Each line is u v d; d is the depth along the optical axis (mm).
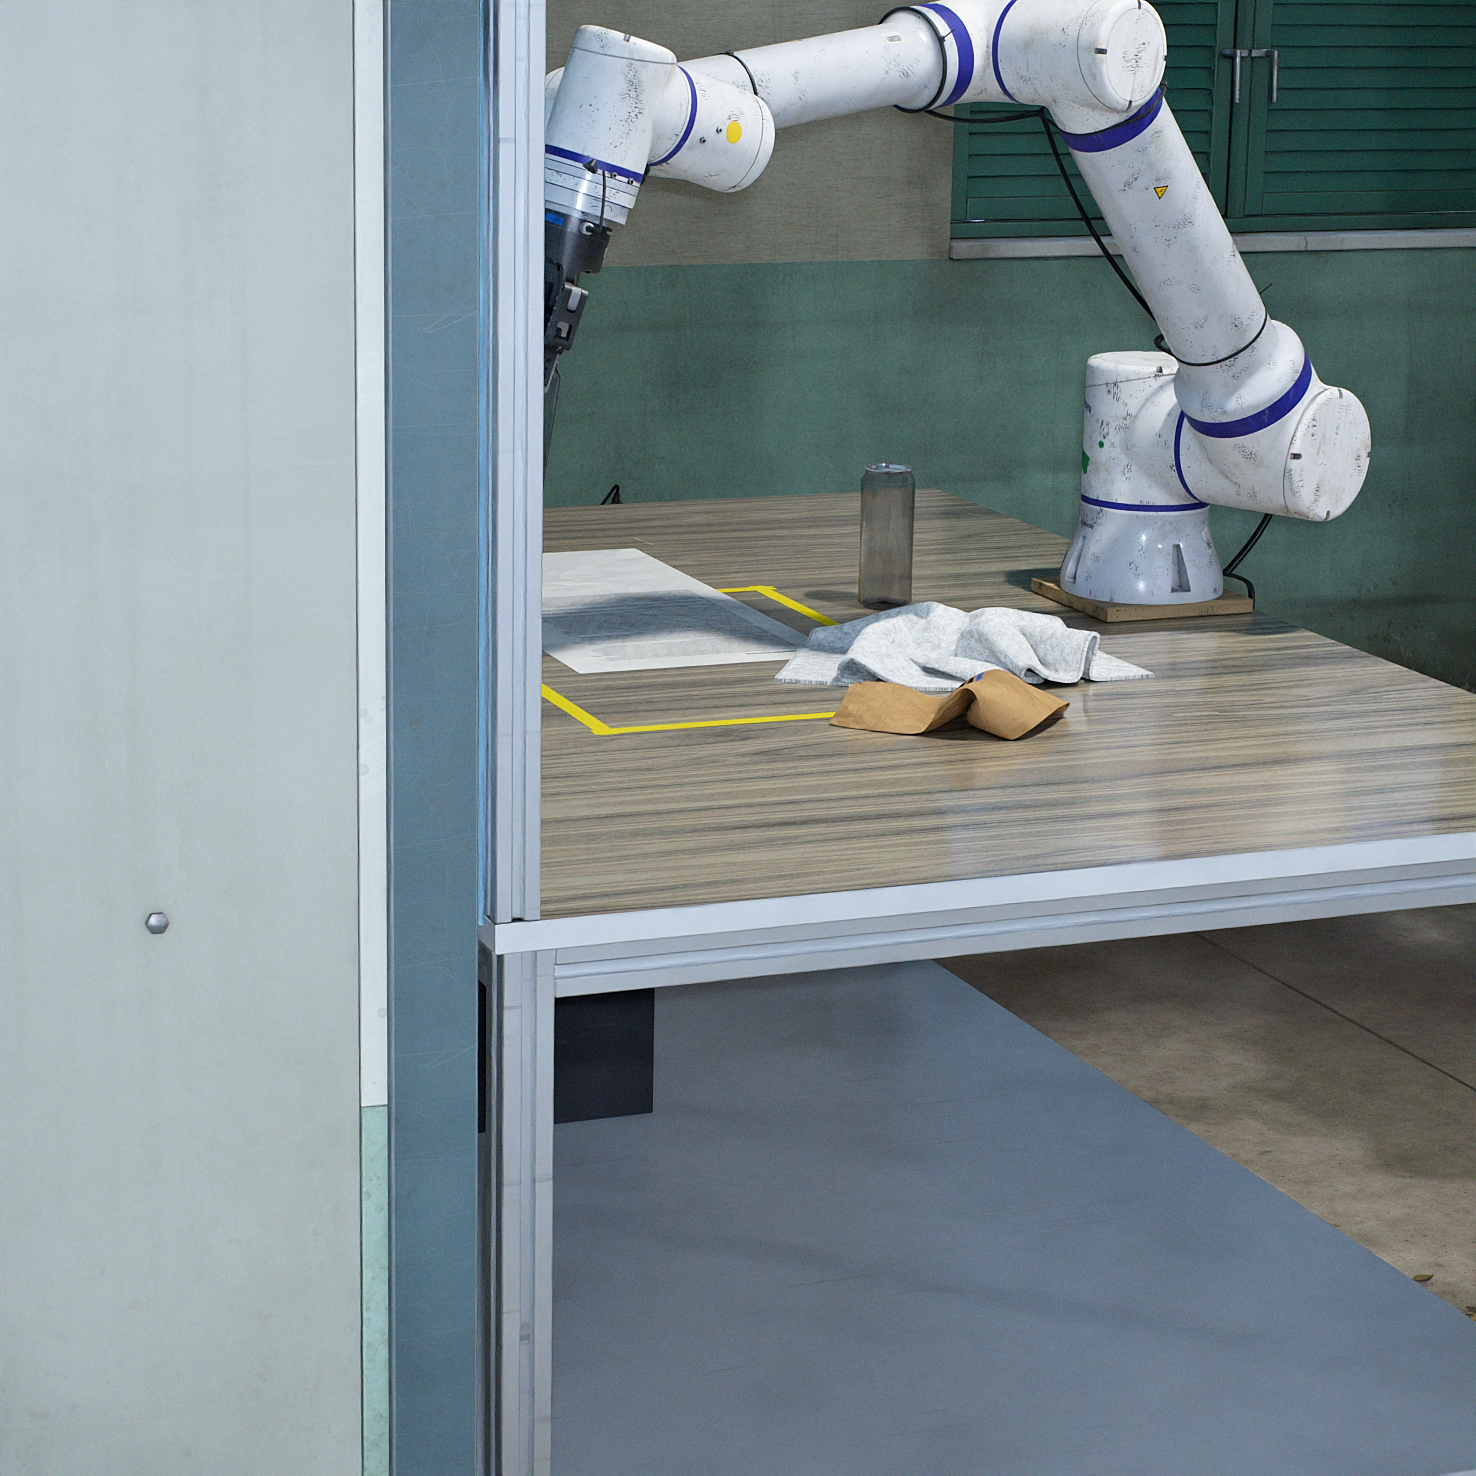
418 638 1942
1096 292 7021
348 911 1972
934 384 6930
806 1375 3711
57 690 1880
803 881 3122
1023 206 7006
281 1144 1988
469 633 1952
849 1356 3761
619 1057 4454
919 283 6869
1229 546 7271
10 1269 1944
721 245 6694
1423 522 7439
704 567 4535
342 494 1916
